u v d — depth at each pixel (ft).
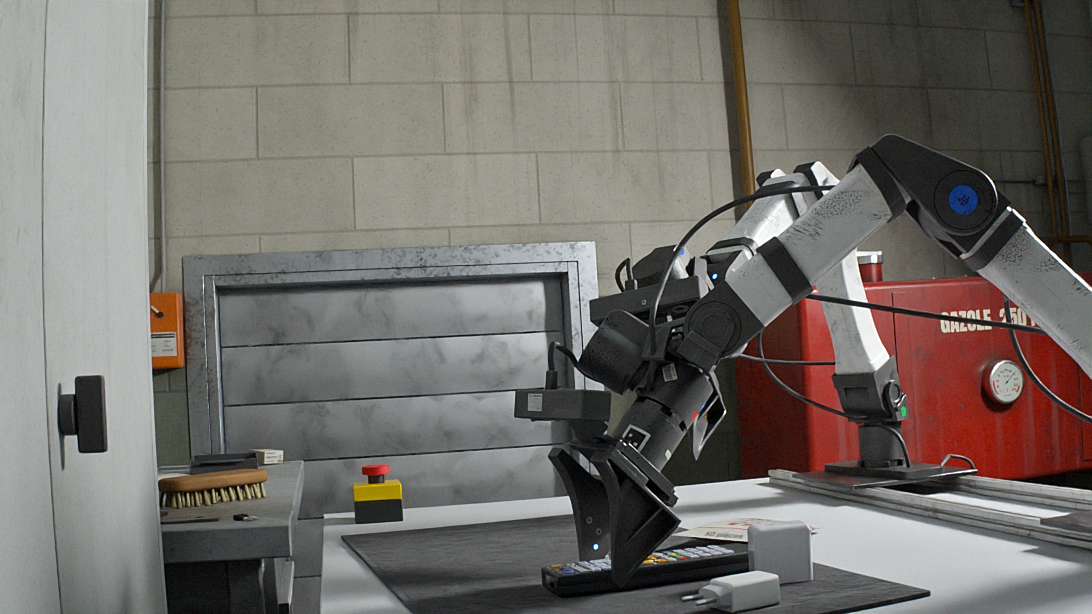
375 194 9.343
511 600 3.046
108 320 2.823
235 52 9.201
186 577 4.013
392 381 9.498
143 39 3.547
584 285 9.637
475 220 9.503
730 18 10.011
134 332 3.234
